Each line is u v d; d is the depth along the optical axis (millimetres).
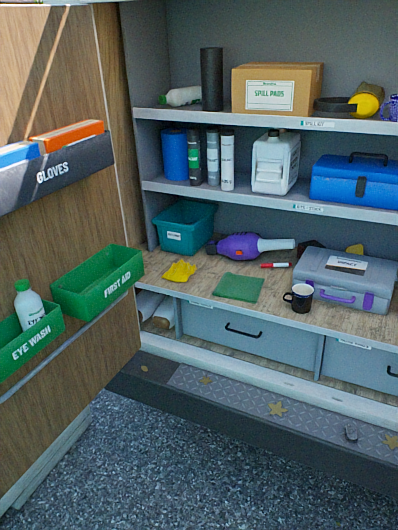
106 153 1258
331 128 1397
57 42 1122
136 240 2071
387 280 1544
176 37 1792
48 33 1091
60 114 1185
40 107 1120
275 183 1658
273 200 1609
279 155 1600
